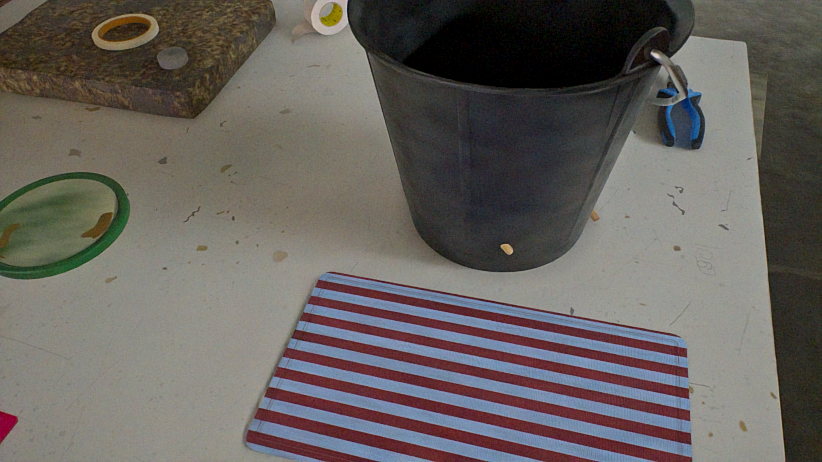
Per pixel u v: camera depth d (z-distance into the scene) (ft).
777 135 6.718
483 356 2.036
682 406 1.890
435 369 2.009
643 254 2.325
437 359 2.035
